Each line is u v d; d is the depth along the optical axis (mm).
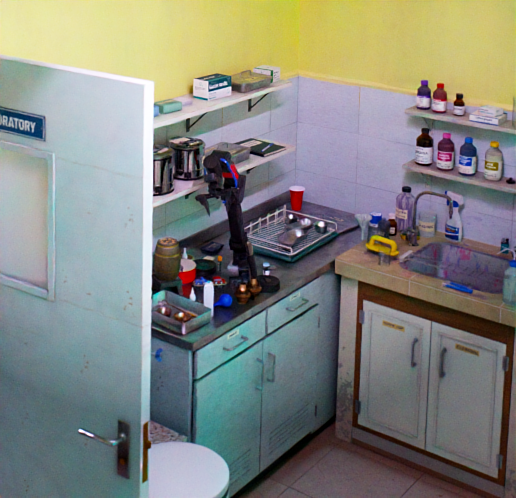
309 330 4521
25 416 3154
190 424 3903
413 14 4920
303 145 5367
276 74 4899
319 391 4694
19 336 3130
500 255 4660
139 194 2800
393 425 4568
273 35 5129
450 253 4759
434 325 4392
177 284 4217
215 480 3269
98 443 2991
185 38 4568
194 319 3911
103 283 2911
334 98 5223
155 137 4453
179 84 4566
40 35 3862
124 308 2877
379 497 4328
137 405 2889
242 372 4120
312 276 4484
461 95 4715
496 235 4769
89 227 2918
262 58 5073
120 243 2859
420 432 4488
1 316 3166
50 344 3058
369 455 4626
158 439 3834
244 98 4600
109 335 2920
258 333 4186
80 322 2979
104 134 2848
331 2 5185
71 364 3018
